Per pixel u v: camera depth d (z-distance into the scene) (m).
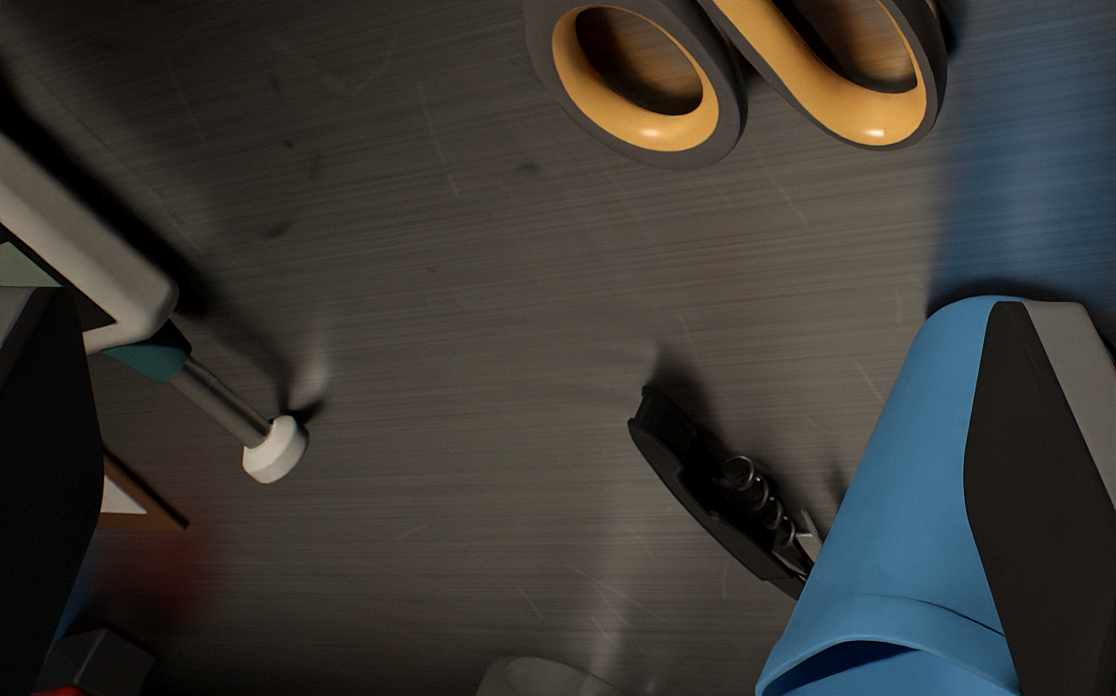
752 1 0.297
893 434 0.344
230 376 0.499
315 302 0.450
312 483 0.545
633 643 0.577
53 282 0.431
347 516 0.558
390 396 0.481
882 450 0.343
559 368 0.442
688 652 0.570
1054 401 0.116
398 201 0.400
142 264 0.445
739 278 0.388
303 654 0.685
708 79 0.318
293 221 0.420
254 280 0.449
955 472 0.323
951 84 0.319
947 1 0.302
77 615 0.733
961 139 0.330
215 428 0.532
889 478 0.330
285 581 0.623
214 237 0.437
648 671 0.594
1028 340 0.123
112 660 0.727
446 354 0.453
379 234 0.414
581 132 0.361
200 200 0.424
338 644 0.663
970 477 0.138
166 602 0.682
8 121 0.419
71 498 0.119
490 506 0.521
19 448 0.107
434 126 0.373
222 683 0.750
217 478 0.564
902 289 0.375
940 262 0.363
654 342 0.420
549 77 0.328
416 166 0.387
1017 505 0.123
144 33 0.374
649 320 0.412
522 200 0.386
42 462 0.112
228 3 0.357
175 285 0.455
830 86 0.314
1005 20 0.302
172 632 0.712
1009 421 0.126
